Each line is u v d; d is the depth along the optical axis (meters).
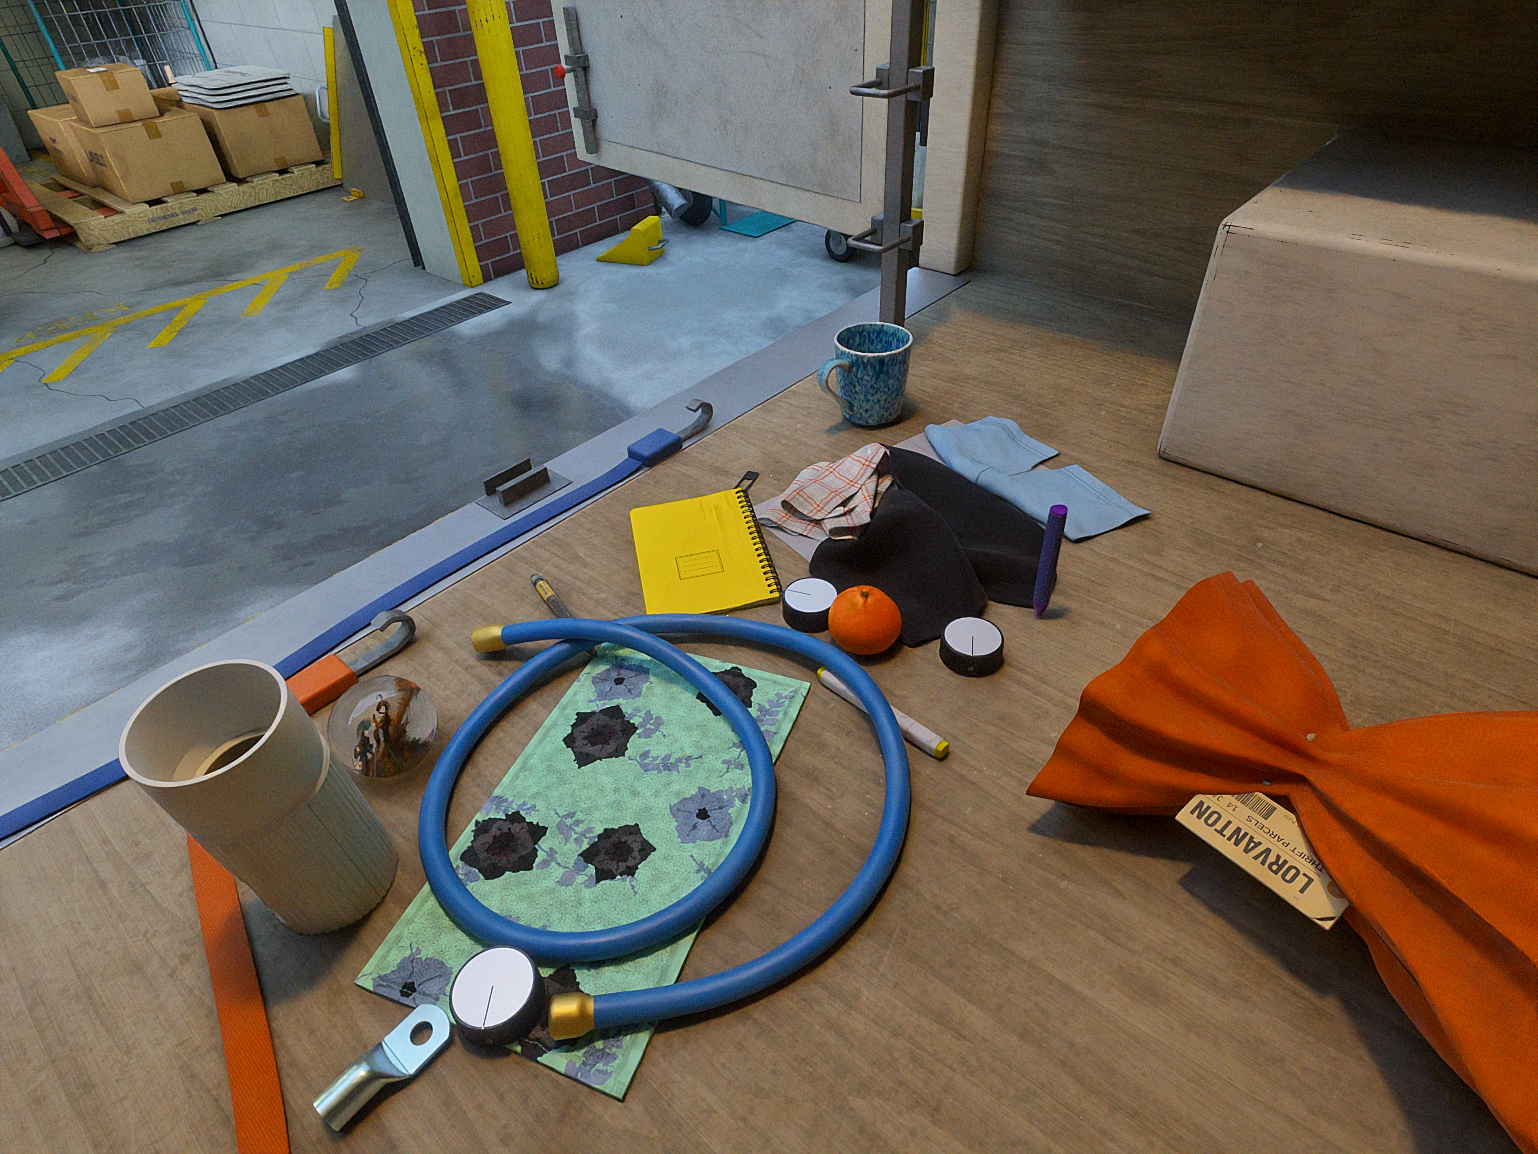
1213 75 1.037
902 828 0.564
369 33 2.671
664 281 3.002
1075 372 1.083
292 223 3.754
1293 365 0.783
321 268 3.276
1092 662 0.692
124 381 2.568
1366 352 0.740
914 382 1.082
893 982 0.501
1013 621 0.734
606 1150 0.441
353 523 1.927
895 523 0.768
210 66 4.735
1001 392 1.051
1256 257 0.759
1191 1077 0.455
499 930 0.514
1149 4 1.044
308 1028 0.496
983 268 1.367
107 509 2.021
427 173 2.856
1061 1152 0.432
